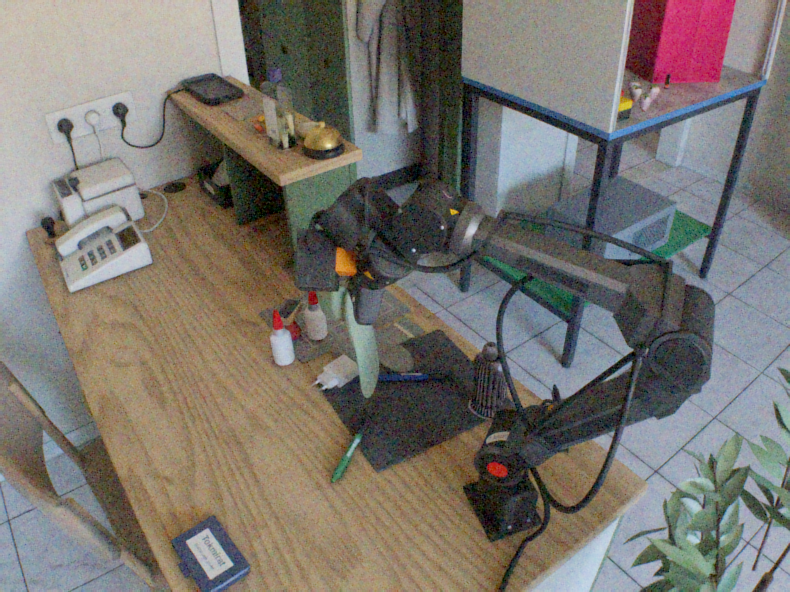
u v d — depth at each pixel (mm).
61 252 1308
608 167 1661
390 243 656
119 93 1457
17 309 1555
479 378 922
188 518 821
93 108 1433
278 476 880
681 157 3365
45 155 1421
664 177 3270
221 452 915
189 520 818
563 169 2734
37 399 1714
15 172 1393
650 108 1721
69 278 1256
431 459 901
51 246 1405
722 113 3075
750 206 3011
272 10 2934
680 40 1825
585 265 565
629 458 1790
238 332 1141
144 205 1552
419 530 806
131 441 931
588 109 1594
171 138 1608
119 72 1439
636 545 1556
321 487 864
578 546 780
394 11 2502
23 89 1316
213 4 1486
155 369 1062
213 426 957
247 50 3760
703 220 2898
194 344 1115
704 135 3215
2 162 1362
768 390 1984
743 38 2011
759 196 3062
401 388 1014
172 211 1521
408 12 2565
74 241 1314
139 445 924
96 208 1399
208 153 1696
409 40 2803
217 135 1308
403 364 1057
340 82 2766
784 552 566
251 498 849
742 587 1430
